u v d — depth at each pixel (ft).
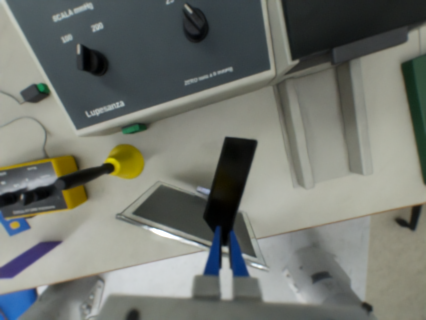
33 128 0.951
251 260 0.562
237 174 0.469
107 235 1.063
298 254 1.697
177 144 0.930
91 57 0.588
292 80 0.749
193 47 0.621
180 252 1.061
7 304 2.454
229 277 1.835
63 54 0.630
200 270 1.835
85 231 1.065
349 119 0.812
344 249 1.706
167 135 0.923
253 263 0.554
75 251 1.097
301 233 1.695
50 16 0.591
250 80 0.660
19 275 1.157
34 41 0.616
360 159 0.812
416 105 0.803
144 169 0.967
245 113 0.881
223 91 0.678
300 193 0.950
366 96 0.838
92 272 1.123
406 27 0.495
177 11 0.585
